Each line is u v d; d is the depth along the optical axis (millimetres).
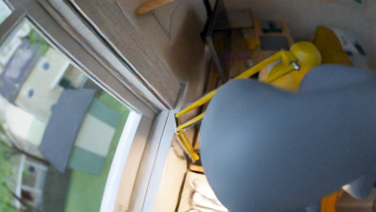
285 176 51
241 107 68
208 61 972
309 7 675
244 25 802
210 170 73
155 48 423
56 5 156
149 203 414
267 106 58
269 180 54
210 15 724
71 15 191
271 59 214
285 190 53
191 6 689
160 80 464
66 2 160
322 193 53
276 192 55
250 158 56
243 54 863
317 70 113
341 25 609
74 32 233
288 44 765
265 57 779
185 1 621
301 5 702
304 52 165
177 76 600
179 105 547
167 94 512
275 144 51
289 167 50
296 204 58
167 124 528
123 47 317
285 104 54
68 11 179
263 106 59
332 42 465
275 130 52
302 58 171
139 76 386
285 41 785
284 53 191
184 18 624
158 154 486
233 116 68
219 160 66
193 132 778
